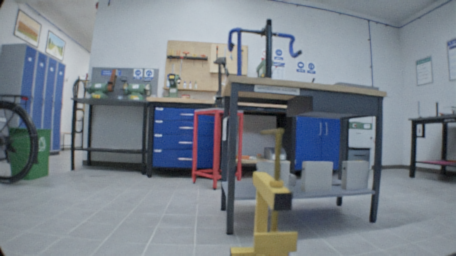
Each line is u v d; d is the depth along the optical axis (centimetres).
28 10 319.5
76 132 512.9
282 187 67.4
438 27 297.3
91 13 422.4
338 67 358.9
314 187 127.2
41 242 79.6
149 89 289.1
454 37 271.4
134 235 102.2
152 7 315.4
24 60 281.0
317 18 355.1
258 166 124.1
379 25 375.2
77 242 86.1
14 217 97.4
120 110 307.2
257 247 64.3
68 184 183.4
